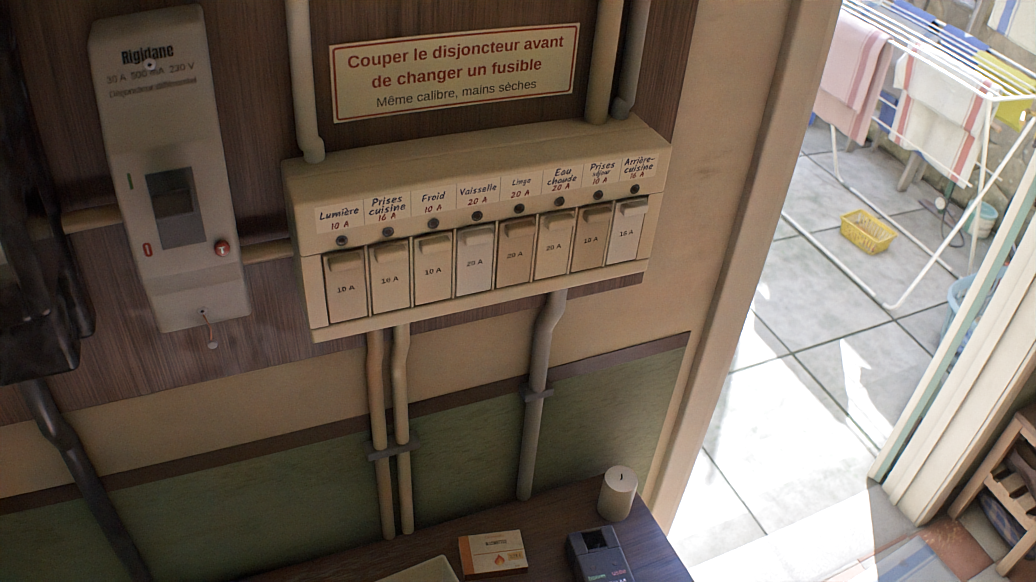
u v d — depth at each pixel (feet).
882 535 6.438
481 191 1.853
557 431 3.124
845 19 8.503
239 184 1.819
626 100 2.078
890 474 6.742
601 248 2.147
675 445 3.512
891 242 10.319
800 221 10.532
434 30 1.780
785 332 8.605
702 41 2.193
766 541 6.360
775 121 2.455
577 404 3.062
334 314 1.905
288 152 1.823
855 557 6.257
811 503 6.724
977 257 10.238
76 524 2.359
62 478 2.217
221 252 1.667
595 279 2.216
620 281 2.614
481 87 1.927
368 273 1.874
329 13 1.648
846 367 8.207
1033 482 5.916
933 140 8.477
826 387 7.938
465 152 1.910
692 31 2.081
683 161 2.469
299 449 2.576
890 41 8.035
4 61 1.305
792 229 10.345
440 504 3.119
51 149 1.552
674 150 2.423
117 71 1.382
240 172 1.801
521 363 2.768
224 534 2.697
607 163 1.959
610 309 2.782
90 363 1.941
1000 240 5.151
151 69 1.409
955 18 10.569
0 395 1.868
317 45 1.684
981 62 8.203
